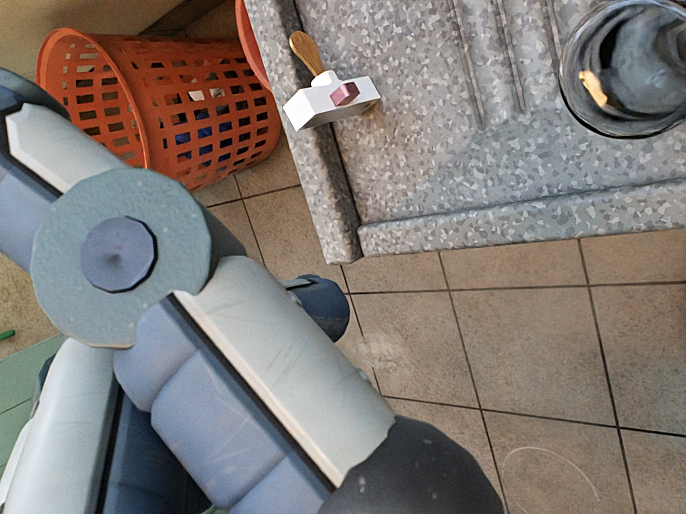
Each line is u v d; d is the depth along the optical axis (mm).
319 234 359
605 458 1117
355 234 355
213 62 1196
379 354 1432
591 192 255
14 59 1315
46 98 60
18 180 52
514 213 279
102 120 1343
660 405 1006
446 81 289
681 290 914
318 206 351
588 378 1078
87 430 54
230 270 51
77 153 54
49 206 51
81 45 1172
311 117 280
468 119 289
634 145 244
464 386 1287
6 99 56
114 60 1022
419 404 1404
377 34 306
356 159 346
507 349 1174
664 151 237
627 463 1090
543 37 252
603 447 1111
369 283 1364
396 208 340
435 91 295
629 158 247
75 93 1273
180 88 1102
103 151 57
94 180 51
